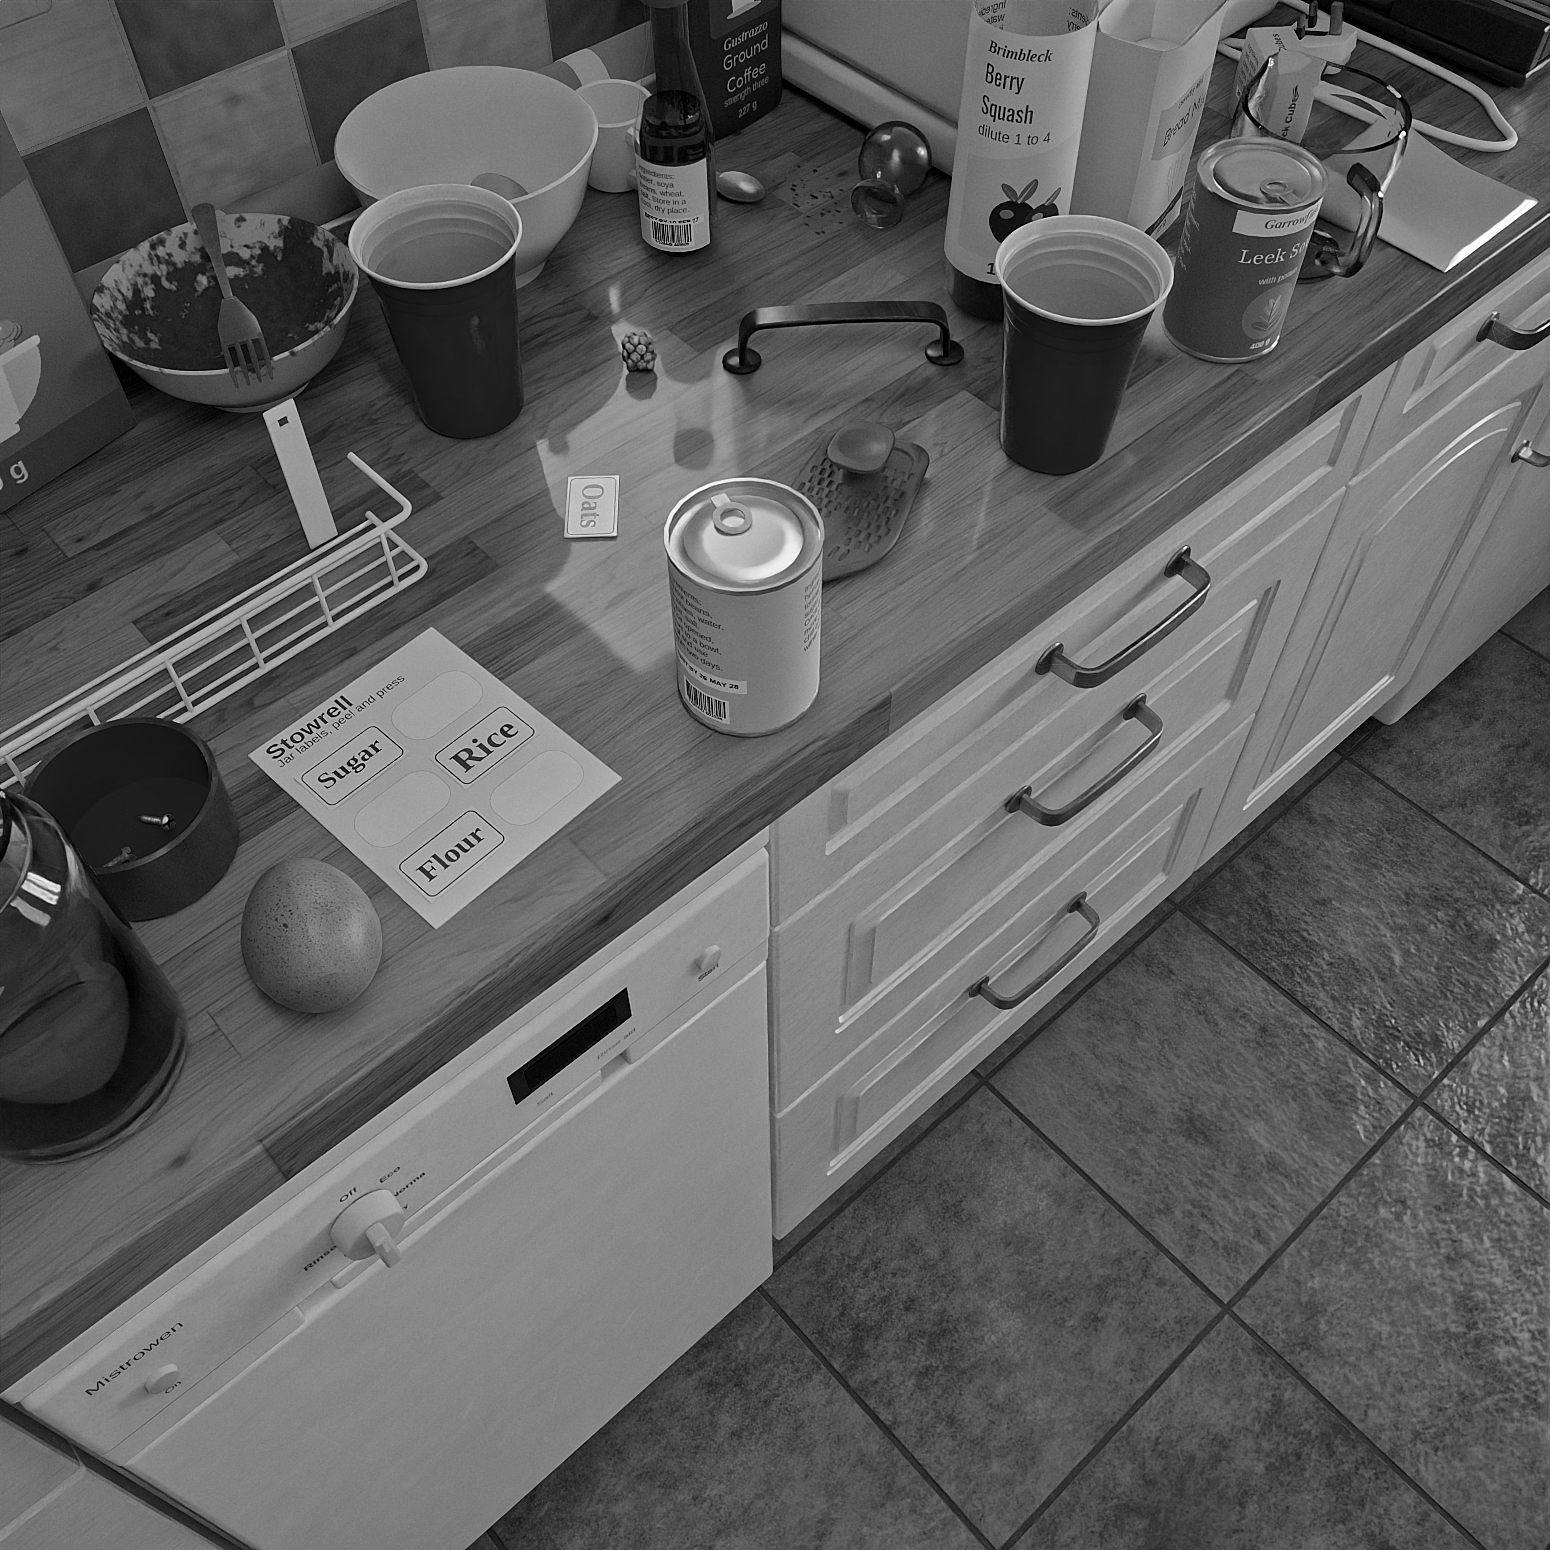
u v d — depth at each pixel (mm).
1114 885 1421
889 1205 1562
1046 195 895
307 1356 833
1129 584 981
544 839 735
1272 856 1814
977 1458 1417
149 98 960
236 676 799
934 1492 1400
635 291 993
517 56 1124
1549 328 1152
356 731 775
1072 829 1236
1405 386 1114
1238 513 1038
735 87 1074
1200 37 903
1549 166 1074
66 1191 633
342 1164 729
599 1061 848
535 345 961
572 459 898
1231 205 864
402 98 982
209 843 700
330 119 1052
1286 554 1165
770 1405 1446
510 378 887
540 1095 823
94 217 981
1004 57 830
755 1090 1068
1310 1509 1390
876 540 841
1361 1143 1599
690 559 701
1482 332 1152
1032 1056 1661
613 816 744
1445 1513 1388
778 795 774
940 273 1003
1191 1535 1378
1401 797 1866
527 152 1012
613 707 785
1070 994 1706
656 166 947
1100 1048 1666
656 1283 1186
